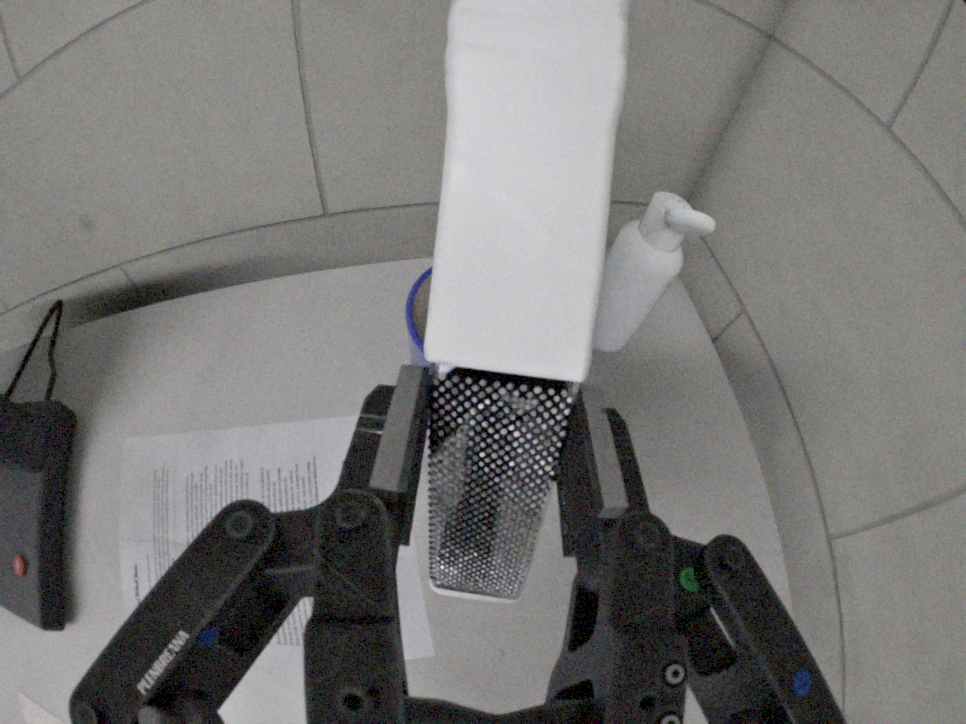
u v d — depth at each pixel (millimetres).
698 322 347
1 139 111
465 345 80
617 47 59
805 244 254
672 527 256
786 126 231
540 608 226
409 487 72
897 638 128
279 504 240
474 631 217
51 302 297
